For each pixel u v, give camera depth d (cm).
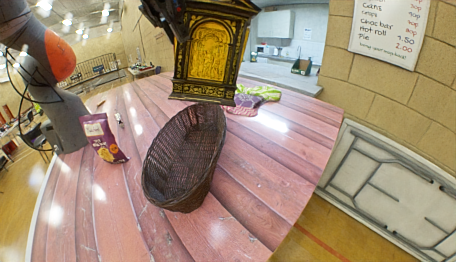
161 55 328.4
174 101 70.0
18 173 92.3
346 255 57.5
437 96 25.1
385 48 42.5
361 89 65.7
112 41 1383.1
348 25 54.2
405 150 47.3
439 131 27.1
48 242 10.6
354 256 54.5
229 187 28.1
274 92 65.5
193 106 45.3
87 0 505.5
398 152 52.1
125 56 1621.6
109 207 22.0
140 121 53.7
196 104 45.5
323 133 42.4
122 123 49.1
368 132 67.5
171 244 18.0
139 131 47.1
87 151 37.1
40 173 108.5
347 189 84.7
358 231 68.9
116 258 14.0
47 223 13.7
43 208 16.0
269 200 24.9
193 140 41.3
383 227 56.3
